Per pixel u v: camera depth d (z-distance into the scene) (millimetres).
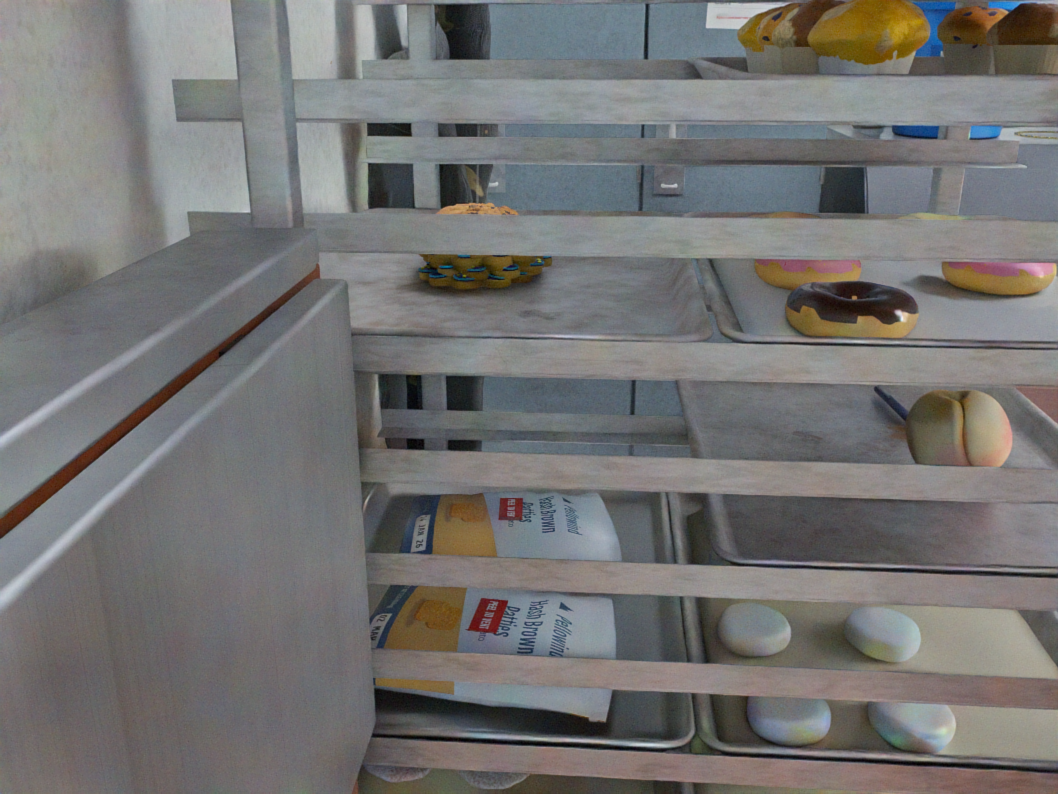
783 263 785
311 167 918
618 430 1127
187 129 645
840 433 922
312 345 433
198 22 658
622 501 1131
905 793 701
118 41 552
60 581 234
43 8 478
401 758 725
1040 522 753
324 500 458
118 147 555
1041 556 704
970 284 782
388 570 673
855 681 673
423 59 1009
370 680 561
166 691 294
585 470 636
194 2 651
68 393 276
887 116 549
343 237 597
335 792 491
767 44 793
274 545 389
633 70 995
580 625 849
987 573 646
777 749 706
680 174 1691
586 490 1136
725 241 580
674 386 1824
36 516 248
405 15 1320
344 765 507
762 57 888
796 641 866
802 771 701
